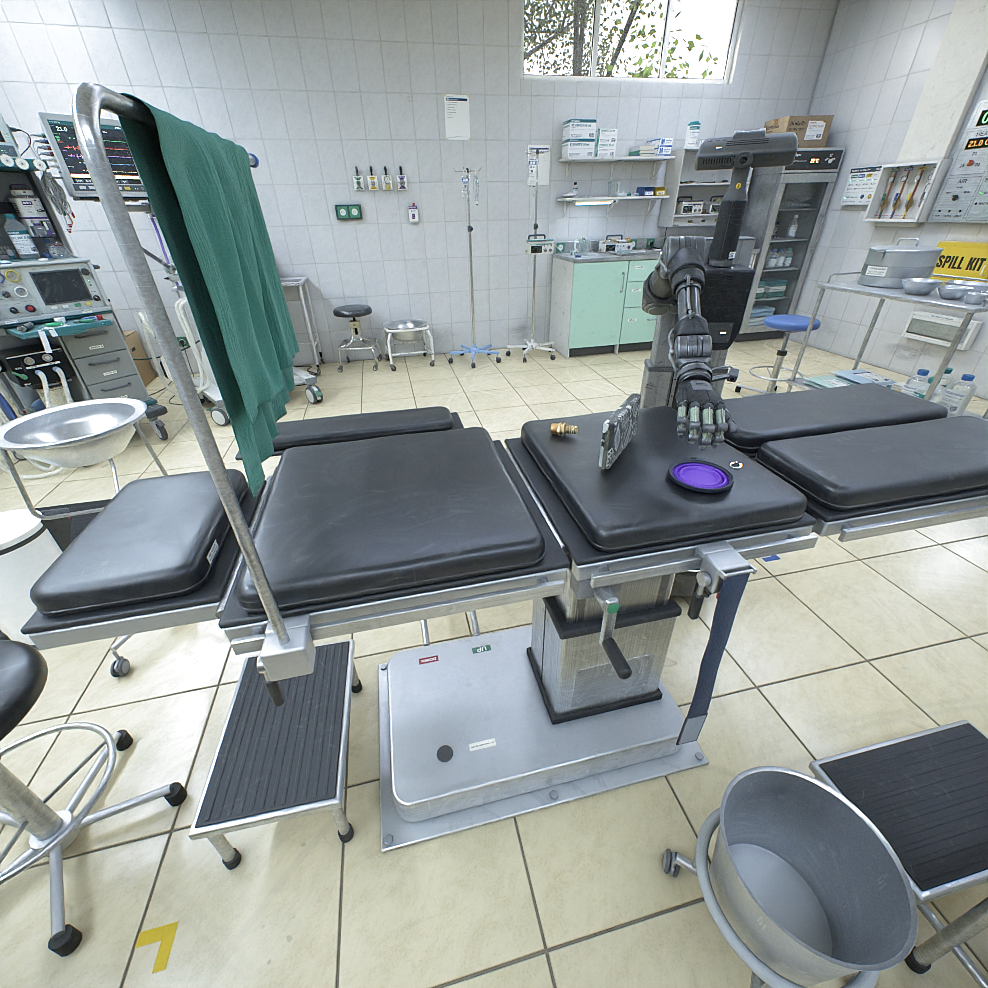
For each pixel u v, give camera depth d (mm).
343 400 3717
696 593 803
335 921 997
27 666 926
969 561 1930
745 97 4285
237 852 1083
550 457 989
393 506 836
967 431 1052
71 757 1312
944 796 1009
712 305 1291
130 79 3356
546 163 4189
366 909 1012
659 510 808
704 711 967
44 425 1384
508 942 963
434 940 968
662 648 1193
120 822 1169
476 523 783
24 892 1056
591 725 1246
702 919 987
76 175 2608
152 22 3242
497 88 3843
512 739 1218
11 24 3113
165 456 2921
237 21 3327
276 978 927
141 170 448
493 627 1677
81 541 766
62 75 3275
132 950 971
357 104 3697
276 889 1046
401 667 1416
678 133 4310
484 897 1025
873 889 808
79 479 2689
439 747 1204
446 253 4384
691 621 1681
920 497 900
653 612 1115
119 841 1134
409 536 759
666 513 800
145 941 978
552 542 816
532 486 983
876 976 768
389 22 3502
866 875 825
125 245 380
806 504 837
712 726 1345
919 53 3555
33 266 2474
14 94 3272
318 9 3386
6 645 970
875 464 933
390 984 915
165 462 2851
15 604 1549
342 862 1089
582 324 4426
